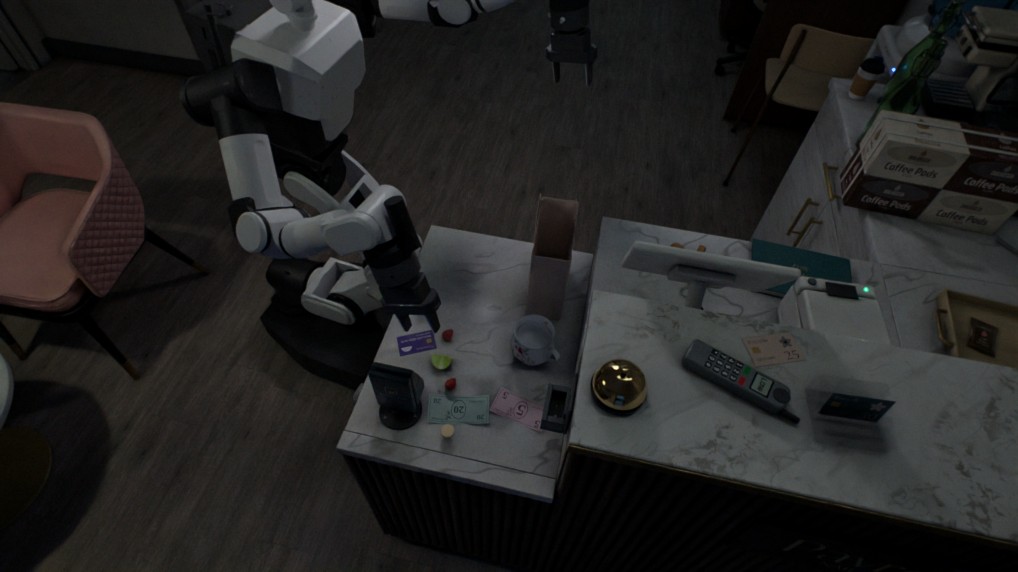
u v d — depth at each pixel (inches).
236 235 42.89
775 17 105.82
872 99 67.30
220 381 81.80
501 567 67.26
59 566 66.36
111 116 120.14
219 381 81.80
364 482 52.66
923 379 34.68
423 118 121.96
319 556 67.61
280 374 82.71
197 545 68.09
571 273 56.82
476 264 57.30
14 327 86.80
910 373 34.93
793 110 118.93
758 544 40.64
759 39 109.48
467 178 110.22
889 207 54.42
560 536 51.20
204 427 77.40
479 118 122.37
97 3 120.41
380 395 44.30
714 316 37.34
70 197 78.57
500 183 109.51
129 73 130.31
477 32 145.11
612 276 49.52
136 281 92.83
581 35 49.59
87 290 71.84
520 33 145.24
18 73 129.37
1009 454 31.79
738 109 121.50
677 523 42.28
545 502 44.95
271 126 51.01
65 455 74.59
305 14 45.12
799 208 74.22
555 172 111.85
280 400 80.14
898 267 50.84
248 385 81.50
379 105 124.58
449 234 59.82
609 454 31.49
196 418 78.19
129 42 126.54
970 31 60.51
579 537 50.86
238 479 73.10
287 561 67.19
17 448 74.44
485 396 47.93
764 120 122.11
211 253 96.92
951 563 36.26
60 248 72.30
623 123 122.29
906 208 53.99
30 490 71.29
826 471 30.97
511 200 106.61
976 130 50.58
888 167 51.43
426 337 51.70
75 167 75.71
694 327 36.76
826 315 41.19
